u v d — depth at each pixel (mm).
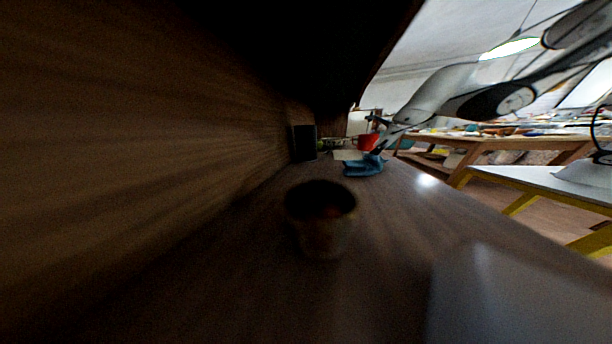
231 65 203
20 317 74
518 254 121
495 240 136
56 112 80
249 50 213
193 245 147
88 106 90
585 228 868
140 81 112
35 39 73
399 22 143
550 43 251
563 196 337
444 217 173
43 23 74
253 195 257
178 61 137
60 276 85
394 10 151
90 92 90
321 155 613
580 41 197
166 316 90
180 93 141
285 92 412
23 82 71
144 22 112
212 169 185
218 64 181
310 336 79
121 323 88
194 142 159
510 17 1706
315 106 764
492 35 2048
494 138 1159
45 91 76
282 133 414
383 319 84
